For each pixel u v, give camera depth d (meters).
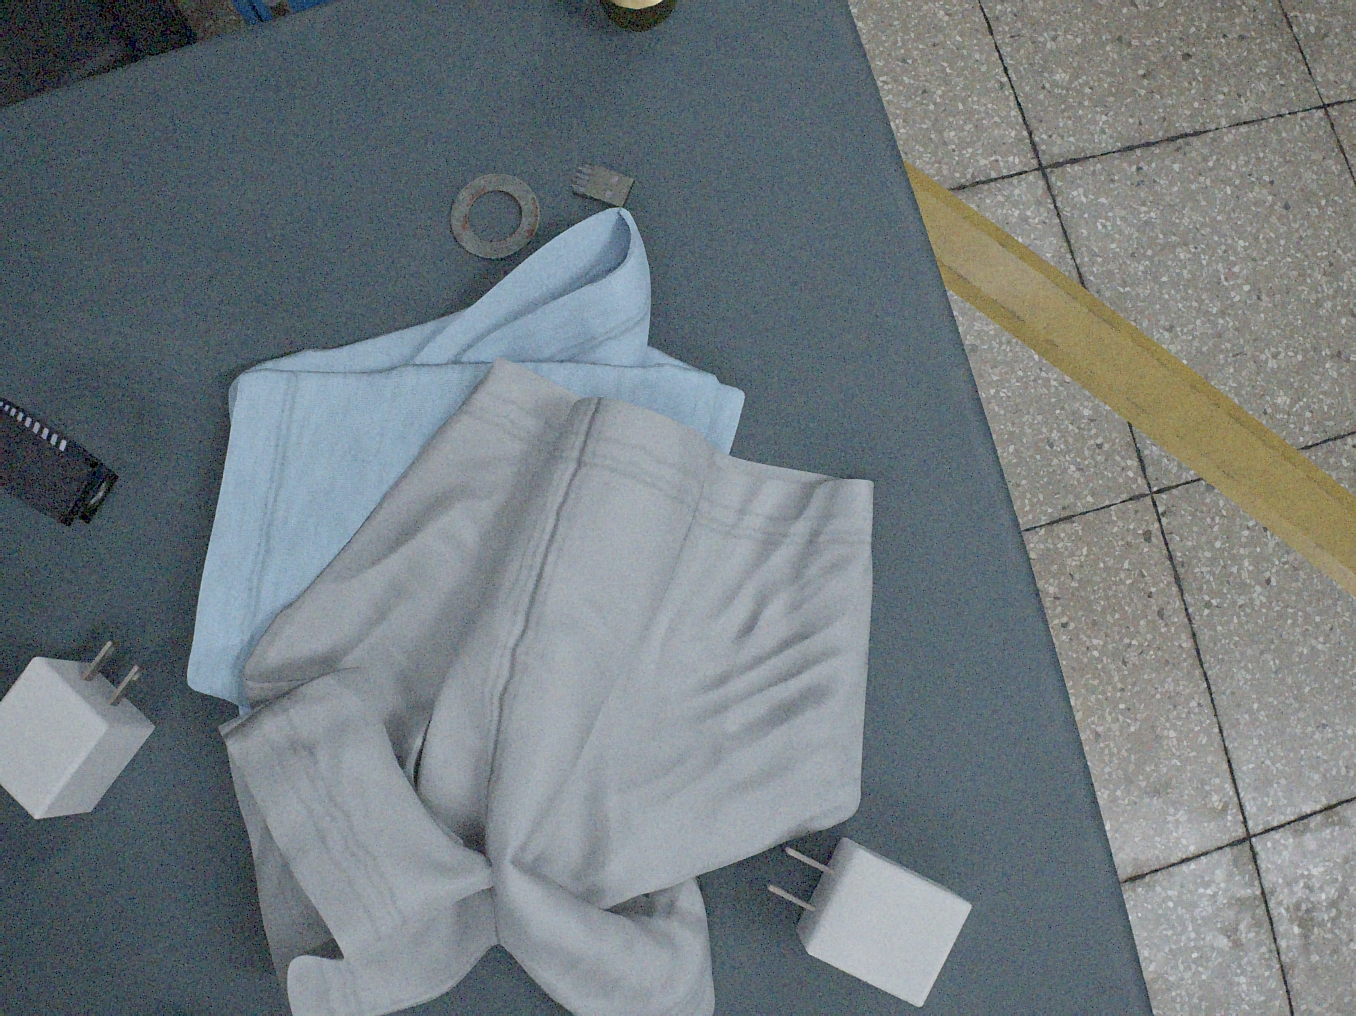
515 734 0.372
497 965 0.418
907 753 0.429
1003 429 1.449
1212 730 1.391
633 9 0.445
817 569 0.430
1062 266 1.481
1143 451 1.444
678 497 0.399
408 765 0.382
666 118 0.467
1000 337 1.466
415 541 0.414
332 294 0.456
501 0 0.476
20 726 0.389
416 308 0.455
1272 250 1.485
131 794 0.427
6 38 1.117
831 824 0.418
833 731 0.415
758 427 0.448
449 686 0.385
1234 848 1.369
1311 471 1.437
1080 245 1.485
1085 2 1.539
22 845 0.424
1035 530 1.429
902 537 0.441
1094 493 1.436
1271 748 1.387
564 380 0.423
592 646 0.381
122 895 0.421
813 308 0.455
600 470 0.390
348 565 0.418
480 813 0.386
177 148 0.466
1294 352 1.463
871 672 0.434
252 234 0.460
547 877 0.378
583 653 0.379
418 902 0.355
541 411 0.420
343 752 0.369
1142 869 1.366
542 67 0.471
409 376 0.434
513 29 0.473
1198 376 1.458
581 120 0.467
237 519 0.422
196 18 1.541
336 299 0.456
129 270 0.458
